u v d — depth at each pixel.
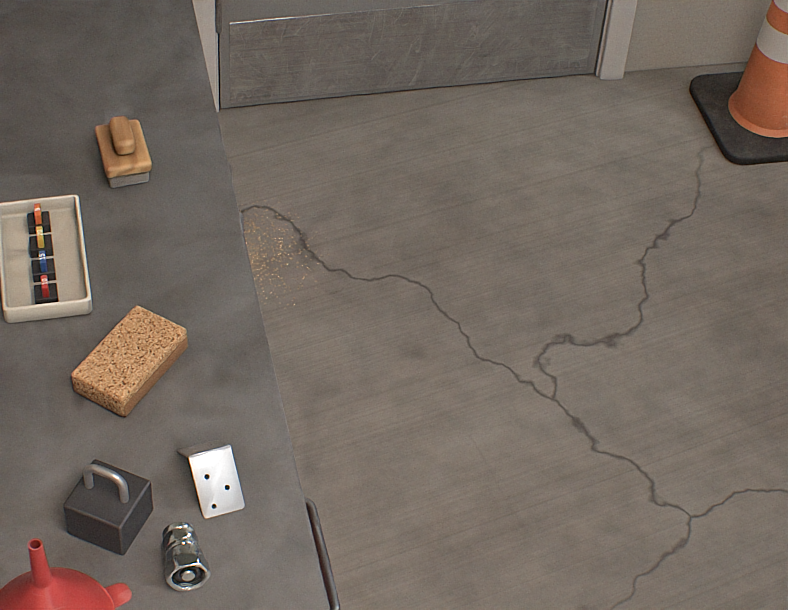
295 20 3.146
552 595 2.527
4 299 1.641
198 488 1.494
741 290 3.011
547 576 2.551
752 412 2.808
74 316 1.660
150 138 1.854
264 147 3.205
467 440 2.731
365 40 3.220
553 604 2.515
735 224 3.134
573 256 3.046
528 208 3.129
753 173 3.240
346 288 2.956
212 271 1.715
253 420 1.581
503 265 3.019
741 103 3.299
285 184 3.135
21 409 1.572
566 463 2.709
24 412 1.570
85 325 1.653
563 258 3.041
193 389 1.604
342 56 3.237
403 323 2.905
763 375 2.868
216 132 1.867
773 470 2.721
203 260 1.726
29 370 1.607
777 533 2.631
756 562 2.589
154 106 1.893
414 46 3.258
